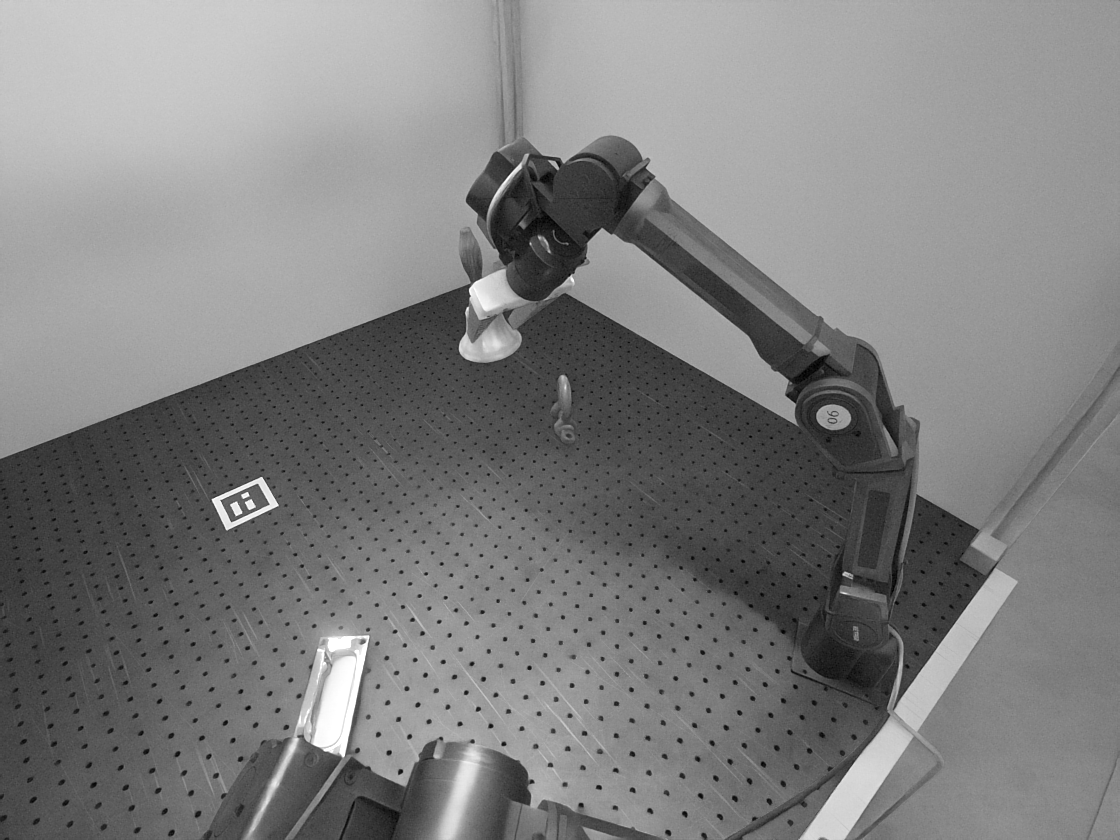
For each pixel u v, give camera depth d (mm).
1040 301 715
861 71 758
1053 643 1507
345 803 284
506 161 506
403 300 1372
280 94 1005
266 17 940
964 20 660
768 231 954
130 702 697
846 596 611
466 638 760
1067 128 633
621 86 1055
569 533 888
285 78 998
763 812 615
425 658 739
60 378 1002
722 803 621
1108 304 668
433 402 1121
